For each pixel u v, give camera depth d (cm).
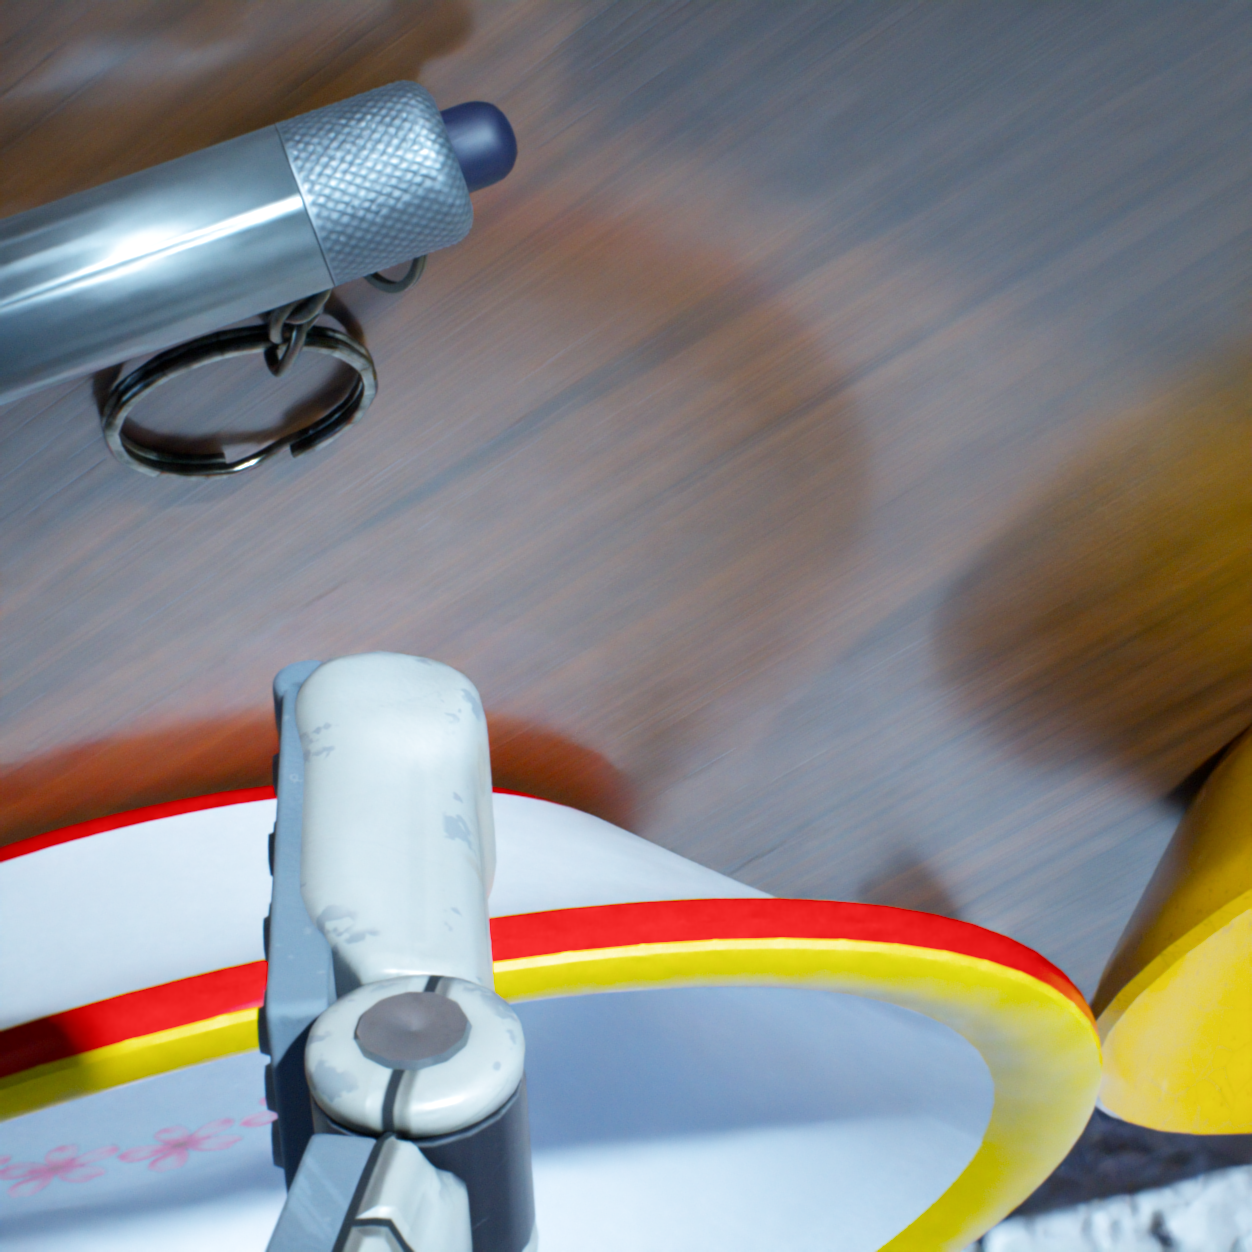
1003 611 41.5
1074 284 34.9
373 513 34.8
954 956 37.3
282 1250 17.7
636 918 34.4
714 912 34.9
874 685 42.3
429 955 19.7
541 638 38.5
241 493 33.7
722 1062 46.6
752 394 35.0
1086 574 41.2
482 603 37.3
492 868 22.4
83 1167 47.4
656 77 29.6
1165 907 44.7
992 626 41.8
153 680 36.6
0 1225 48.3
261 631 36.4
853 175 31.9
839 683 41.9
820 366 34.9
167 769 38.6
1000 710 44.2
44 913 36.6
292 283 28.0
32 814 38.6
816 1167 47.1
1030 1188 46.2
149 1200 49.2
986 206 33.1
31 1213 48.3
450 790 21.1
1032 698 44.1
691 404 34.8
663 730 41.7
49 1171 47.2
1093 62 31.4
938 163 32.1
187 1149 48.0
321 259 27.9
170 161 28.1
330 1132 18.9
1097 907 52.0
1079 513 39.7
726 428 35.4
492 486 35.1
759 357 34.3
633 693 40.5
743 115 30.5
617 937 34.2
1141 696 45.1
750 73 29.9
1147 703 45.4
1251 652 44.9
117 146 28.2
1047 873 50.1
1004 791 46.7
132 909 36.2
